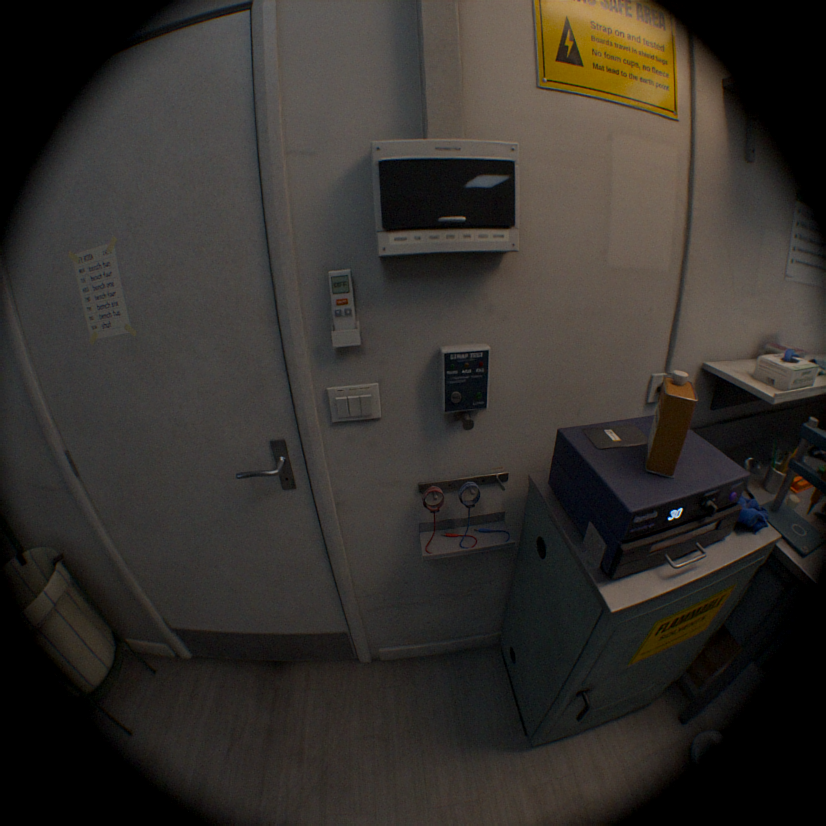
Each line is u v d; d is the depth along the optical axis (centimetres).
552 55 53.3
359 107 56.2
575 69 54.6
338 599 110.0
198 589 103.9
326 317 72.5
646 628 58.4
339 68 52.5
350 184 62.2
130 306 65.6
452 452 89.5
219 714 101.8
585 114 59.1
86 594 87.9
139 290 64.6
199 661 121.2
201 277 65.8
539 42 52.1
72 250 57.8
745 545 56.6
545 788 78.2
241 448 83.2
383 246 62.3
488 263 71.3
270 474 79.6
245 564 99.9
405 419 84.3
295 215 63.4
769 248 73.7
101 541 90.3
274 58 49.0
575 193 66.2
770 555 62.6
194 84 49.5
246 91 52.0
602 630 55.1
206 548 96.0
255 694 111.6
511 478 95.3
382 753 94.2
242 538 95.3
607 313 78.3
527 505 93.8
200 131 53.7
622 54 52.8
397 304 73.1
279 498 90.4
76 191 52.8
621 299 77.1
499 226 65.3
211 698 107.2
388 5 47.7
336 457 86.6
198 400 76.8
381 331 75.1
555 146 61.9
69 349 66.6
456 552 90.4
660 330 81.6
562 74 55.1
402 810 76.9
